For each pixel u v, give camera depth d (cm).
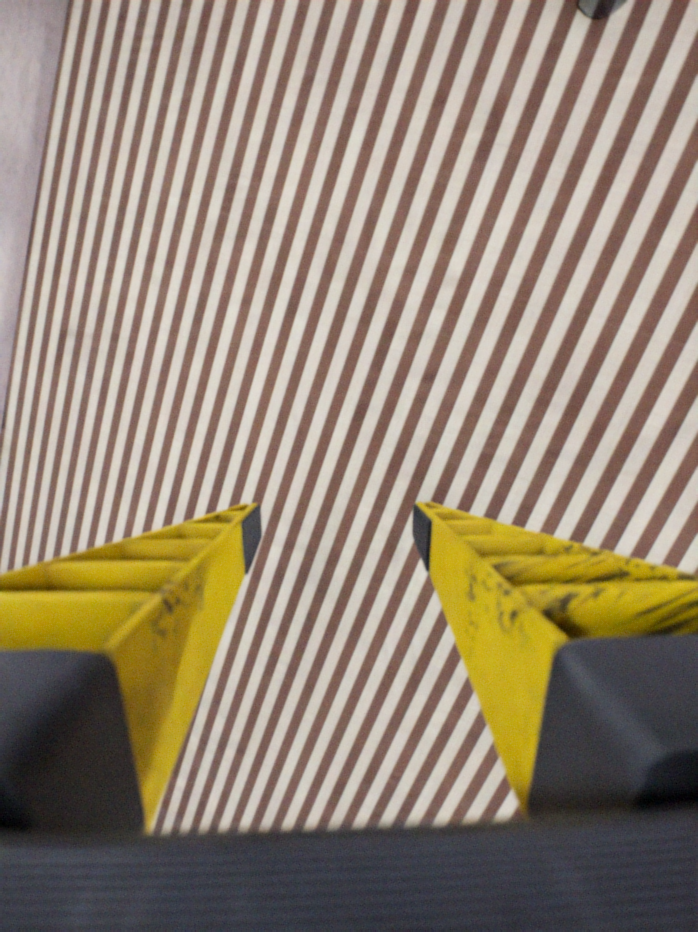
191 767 45.5
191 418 38.9
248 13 32.2
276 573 38.8
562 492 31.0
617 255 27.9
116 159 37.2
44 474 45.1
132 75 35.6
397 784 38.6
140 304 38.7
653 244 27.3
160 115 35.4
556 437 30.6
